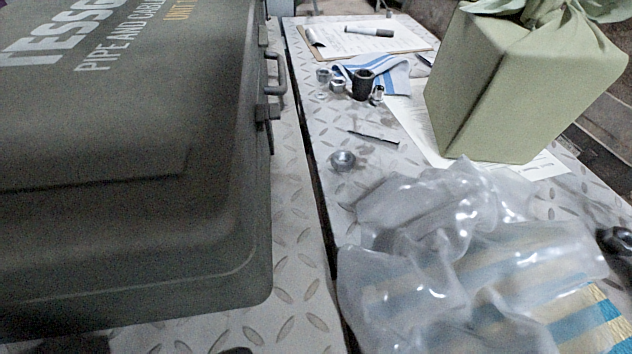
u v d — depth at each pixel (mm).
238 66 219
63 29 258
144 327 214
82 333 208
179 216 120
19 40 238
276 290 238
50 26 262
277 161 348
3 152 142
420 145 381
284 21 702
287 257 260
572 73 242
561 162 371
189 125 164
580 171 360
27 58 215
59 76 198
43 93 182
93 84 192
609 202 324
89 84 192
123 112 171
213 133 160
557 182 343
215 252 122
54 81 193
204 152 149
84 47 233
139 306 170
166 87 193
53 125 159
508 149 328
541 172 354
